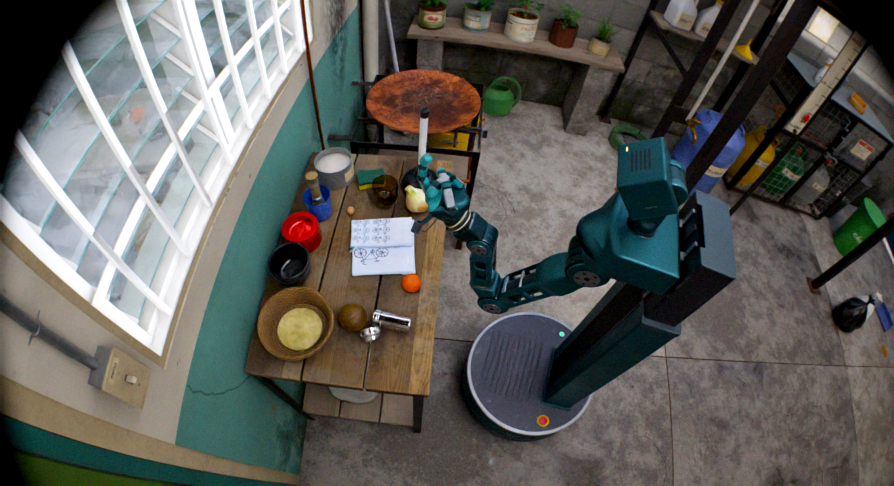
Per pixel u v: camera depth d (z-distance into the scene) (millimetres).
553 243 2278
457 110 1609
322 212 1212
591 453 1807
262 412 1193
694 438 1881
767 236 2596
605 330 1159
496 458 1757
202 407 807
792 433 1939
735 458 1849
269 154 1032
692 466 1815
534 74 2599
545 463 1768
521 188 2426
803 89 1765
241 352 1023
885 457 1909
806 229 2741
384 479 1662
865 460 1891
